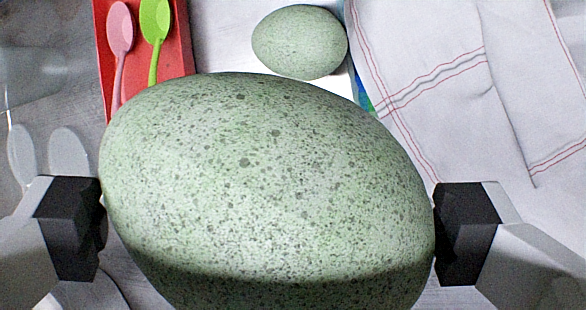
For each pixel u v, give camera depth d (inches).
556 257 3.17
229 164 3.19
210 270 3.17
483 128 13.38
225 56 17.12
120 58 18.33
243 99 3.49
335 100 3.73
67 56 21.25
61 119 22.32
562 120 12.03
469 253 3.72
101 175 3.85
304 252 3.07
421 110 14.23
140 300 22.22
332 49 13.40
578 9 10.39
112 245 22.29
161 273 3.42
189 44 17.27
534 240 3.36
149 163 3.38
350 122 3.54
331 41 13.32
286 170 3.15
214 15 16.99
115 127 3.80
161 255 3.34
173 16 17.74
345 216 3.15
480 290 3.87
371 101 14.84
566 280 2.94
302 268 3.08
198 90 3.63
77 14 20.42
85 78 20.87
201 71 17.72
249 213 3.09
